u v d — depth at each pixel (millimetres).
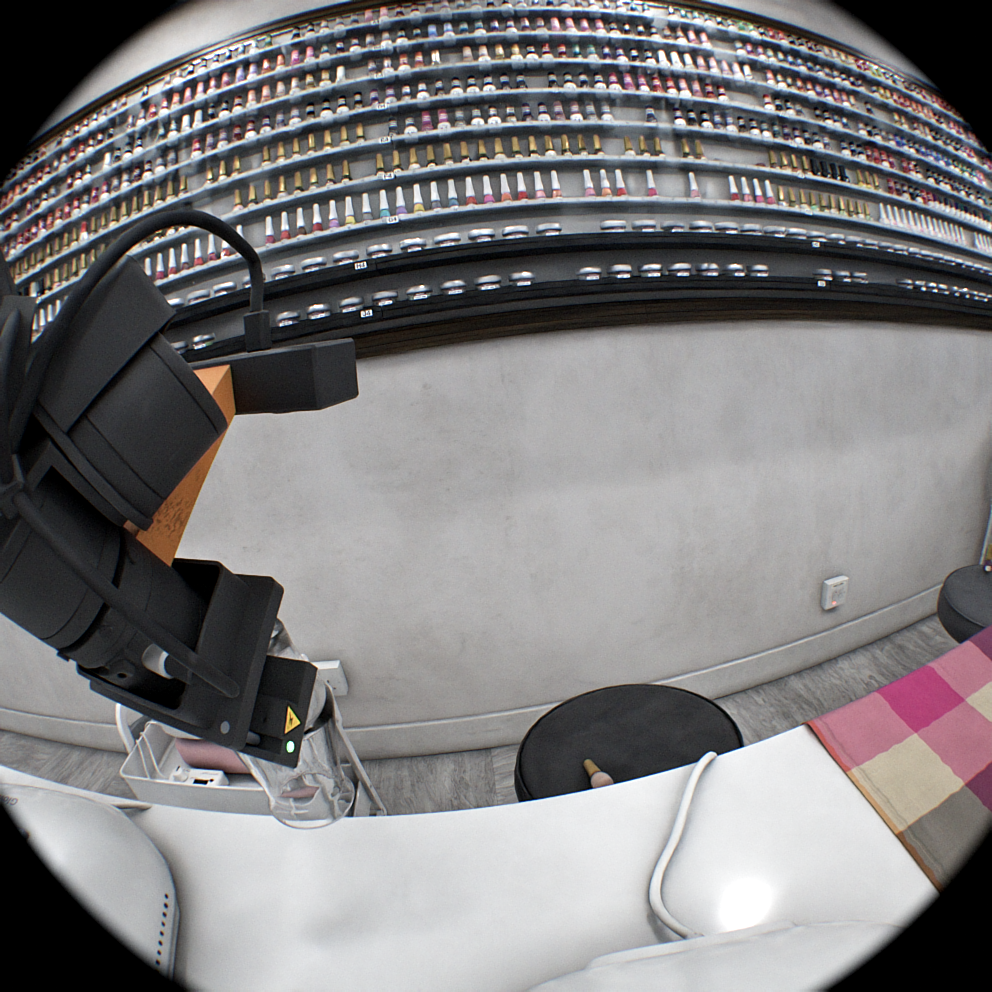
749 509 1289
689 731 708
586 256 1088
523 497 1223
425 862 267
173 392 136
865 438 1276
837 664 1417
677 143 1026
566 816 295
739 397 1210
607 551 1277
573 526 1252
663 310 1120
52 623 118
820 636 1414
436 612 1276
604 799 305
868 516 1342
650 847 257
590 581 1293
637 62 916
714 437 1230
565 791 639
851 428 1263
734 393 1207
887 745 271
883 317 1166
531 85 964
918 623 1467
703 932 187
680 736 703
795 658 1423
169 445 141
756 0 892
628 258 1096
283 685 194
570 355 1151
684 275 1031
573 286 1009
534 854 267
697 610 1349
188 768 771
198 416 146
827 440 1264
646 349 1161
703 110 976
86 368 116
